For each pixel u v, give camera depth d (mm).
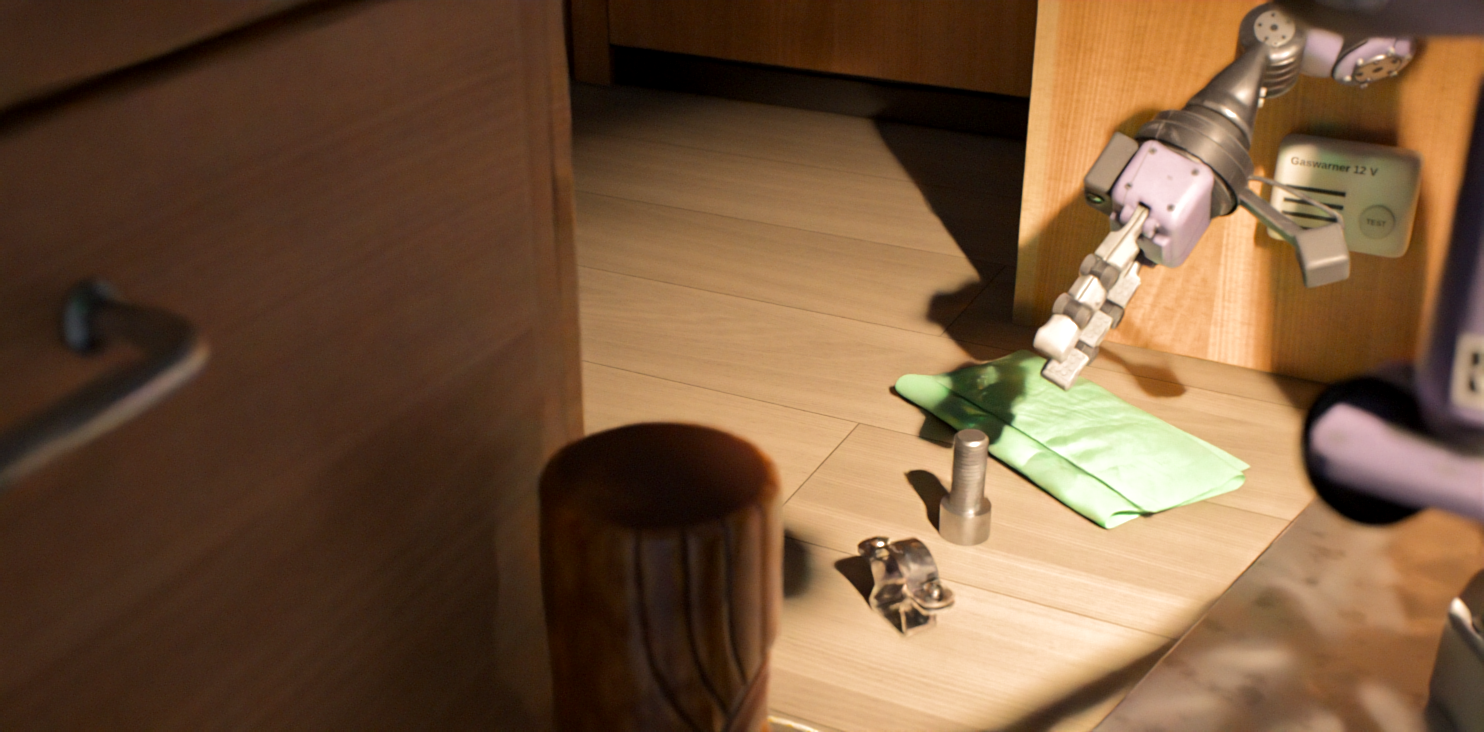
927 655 872
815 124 1670
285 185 427
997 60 1564
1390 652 845
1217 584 923
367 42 444
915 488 1025
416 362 496
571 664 550
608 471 548
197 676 438
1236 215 1117
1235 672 834
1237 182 884
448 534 533
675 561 515
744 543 523
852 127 1659
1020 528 981
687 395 1145
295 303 441
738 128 1665
